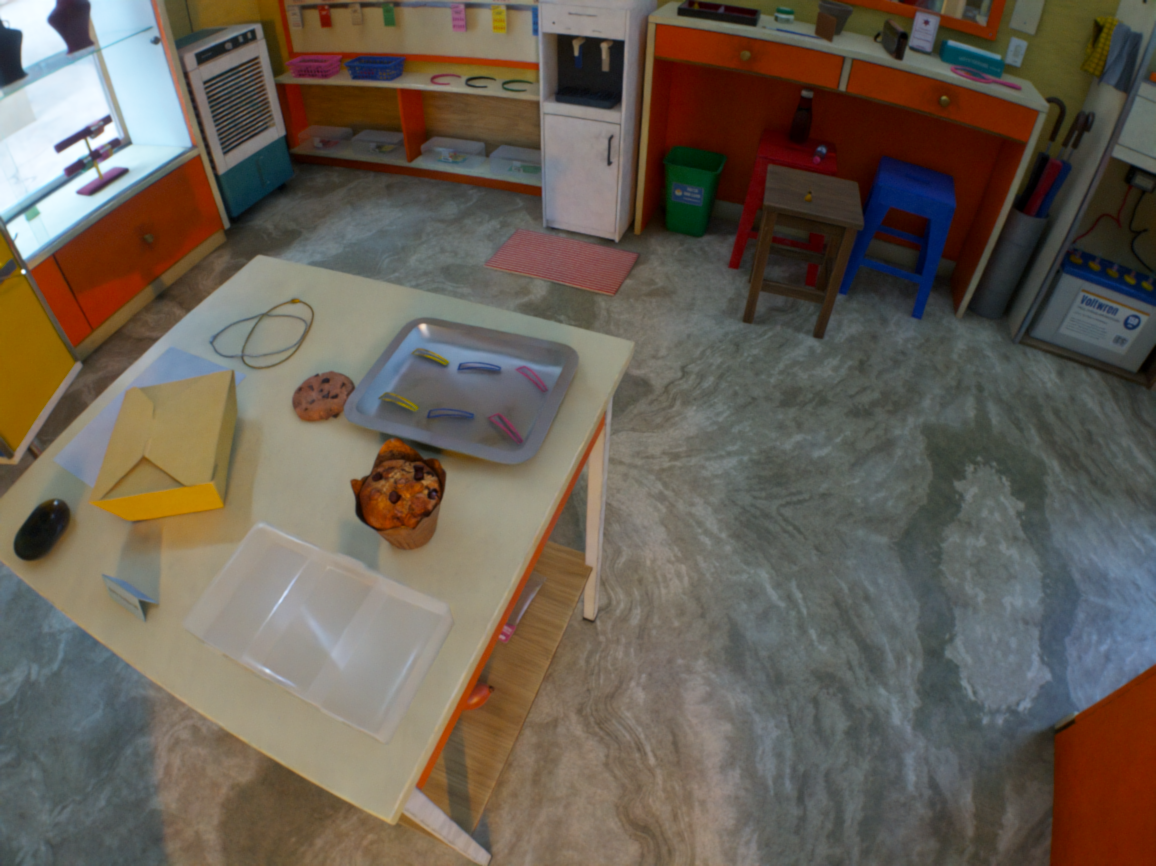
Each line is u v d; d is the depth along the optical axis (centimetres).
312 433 72.1
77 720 112.6
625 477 164.8
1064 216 178.0
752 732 120.0
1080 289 186.8
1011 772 109.7
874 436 175.6
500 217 254.9
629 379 189.8
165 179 203.5
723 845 104.7
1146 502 157.8
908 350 202.6
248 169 247.0
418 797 55.7
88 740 109.9
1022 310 204.2
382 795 45.7
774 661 130.6
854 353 200.5
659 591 142.6
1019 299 209.1
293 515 64.1
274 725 48.9
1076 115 156.6
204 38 212.5
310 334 84.5
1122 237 190.8
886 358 199.3
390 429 69.7
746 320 208.6
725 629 136.0
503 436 72.0
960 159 201.9
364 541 62.3
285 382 77.9
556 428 73.2
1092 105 161.7
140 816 100.9
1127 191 177.9
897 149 209.6
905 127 202.8
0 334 82.2
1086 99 166.6
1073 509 156.8
